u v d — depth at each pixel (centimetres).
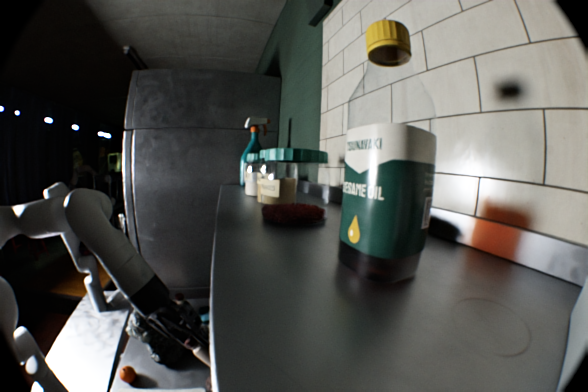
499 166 14.5
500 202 14.6
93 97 163.6
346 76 40.1
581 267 5.1
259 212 31.0
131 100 64.0
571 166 6.9
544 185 9.8
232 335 7.1
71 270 144.3
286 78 81.5
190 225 84.3
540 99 8.7
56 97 120.4
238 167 88.6
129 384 31.4
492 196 15.5
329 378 5.3
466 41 14.6
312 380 5.2
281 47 89.9
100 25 61.1
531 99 9.7
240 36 116.9
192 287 89.1
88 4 39.5
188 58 138.7
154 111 69.5
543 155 9.6
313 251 16.9
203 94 76.5
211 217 87.6
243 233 20.6
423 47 20.9
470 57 14.9
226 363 5.6
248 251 16.1
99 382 32.3
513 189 13.1
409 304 9.3
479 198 17.0
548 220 9.4
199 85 74.9
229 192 53.7
